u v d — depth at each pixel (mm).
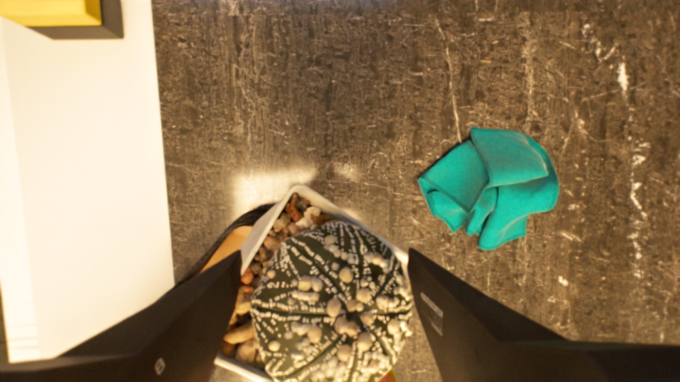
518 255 356
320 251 110
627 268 367
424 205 344
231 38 319
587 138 354
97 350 65
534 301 361
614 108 354
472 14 336
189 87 318
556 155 352
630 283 369
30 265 318
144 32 314
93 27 283
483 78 341
